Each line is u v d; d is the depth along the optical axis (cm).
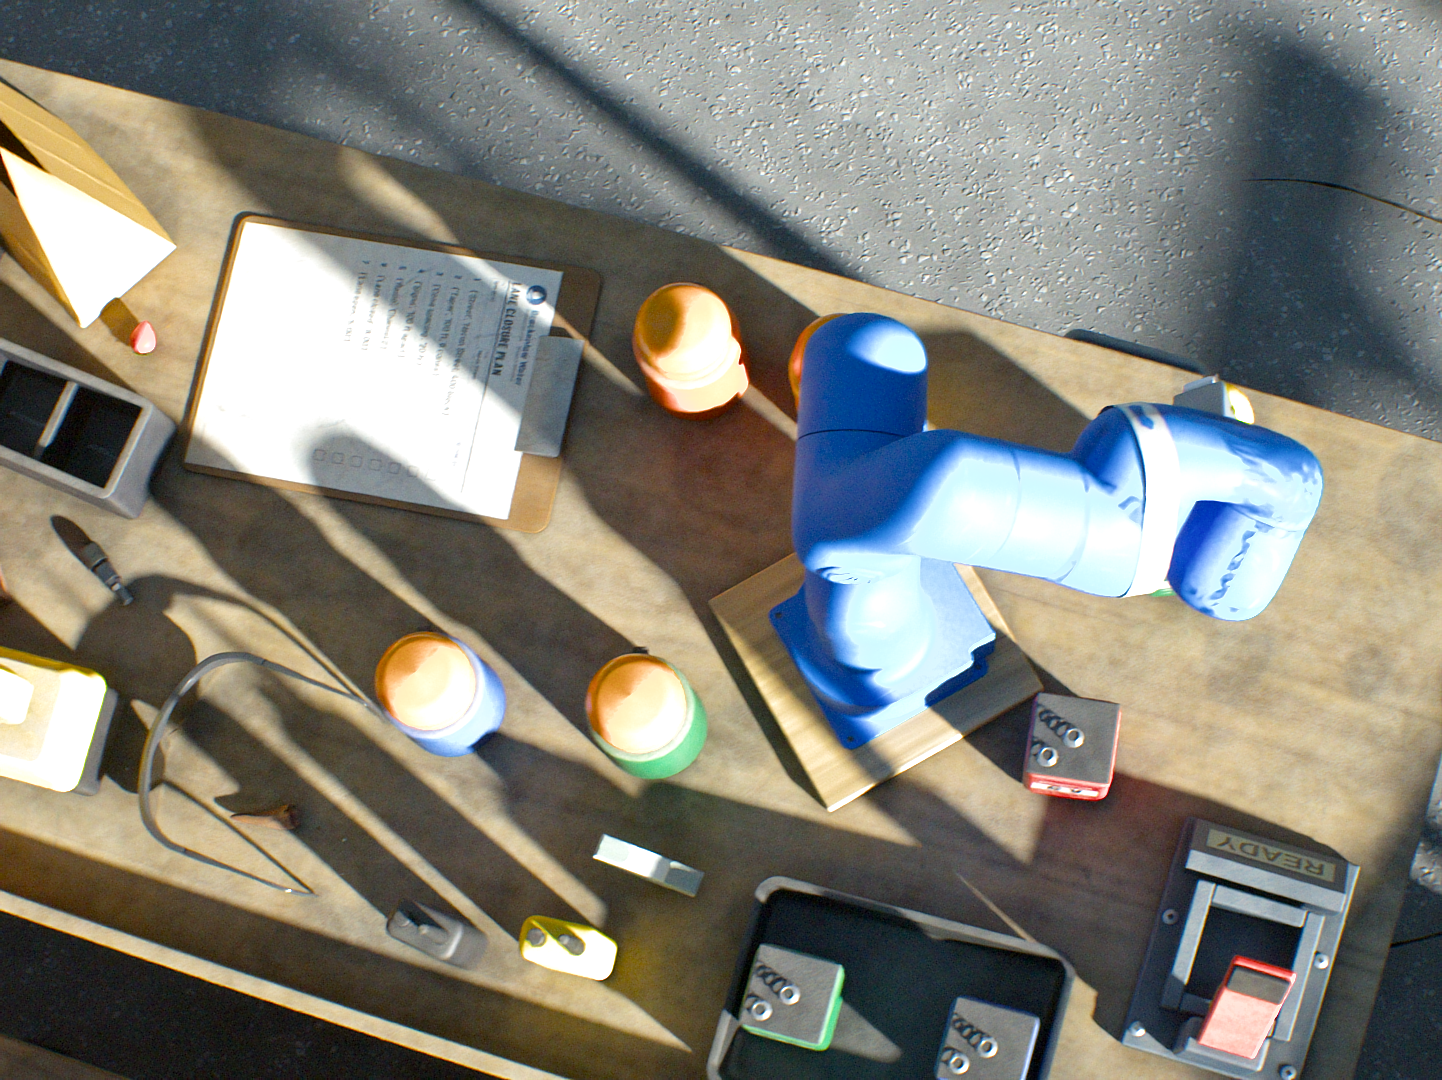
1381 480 216.5
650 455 223.4
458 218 229.6
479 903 217.1
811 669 208.9
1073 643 216.4
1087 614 216.8
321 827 219.8
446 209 229.9
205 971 213.2
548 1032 214.3
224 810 220.9
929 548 163.9
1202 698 214.4
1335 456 217.3
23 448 228.8
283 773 221.0
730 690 218.6
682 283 211.9
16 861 221.9
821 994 202.5
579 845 217.2
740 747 217.5
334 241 229.9
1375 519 215.9
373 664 222.2
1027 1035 200.2
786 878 209.9
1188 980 208.7
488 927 216.6
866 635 190.8
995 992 210.9
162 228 232.3
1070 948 211.4
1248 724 213.6
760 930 211.8
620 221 228.0
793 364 211.5
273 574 224.7
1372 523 215.9
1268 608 215.3
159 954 213.8
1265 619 215.2
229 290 230.0
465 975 216.0
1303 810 211.7
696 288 211.5
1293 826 211.5
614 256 227.4
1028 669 214.7
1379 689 213.0
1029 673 214.6
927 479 162.2
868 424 170.4
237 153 233.1
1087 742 204.8
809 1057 211.4
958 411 221.5
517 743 219.5
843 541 168.1
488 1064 209.3
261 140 233.1
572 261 227.7
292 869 219.3
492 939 216.4
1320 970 207.8
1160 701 214.7
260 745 221.7
